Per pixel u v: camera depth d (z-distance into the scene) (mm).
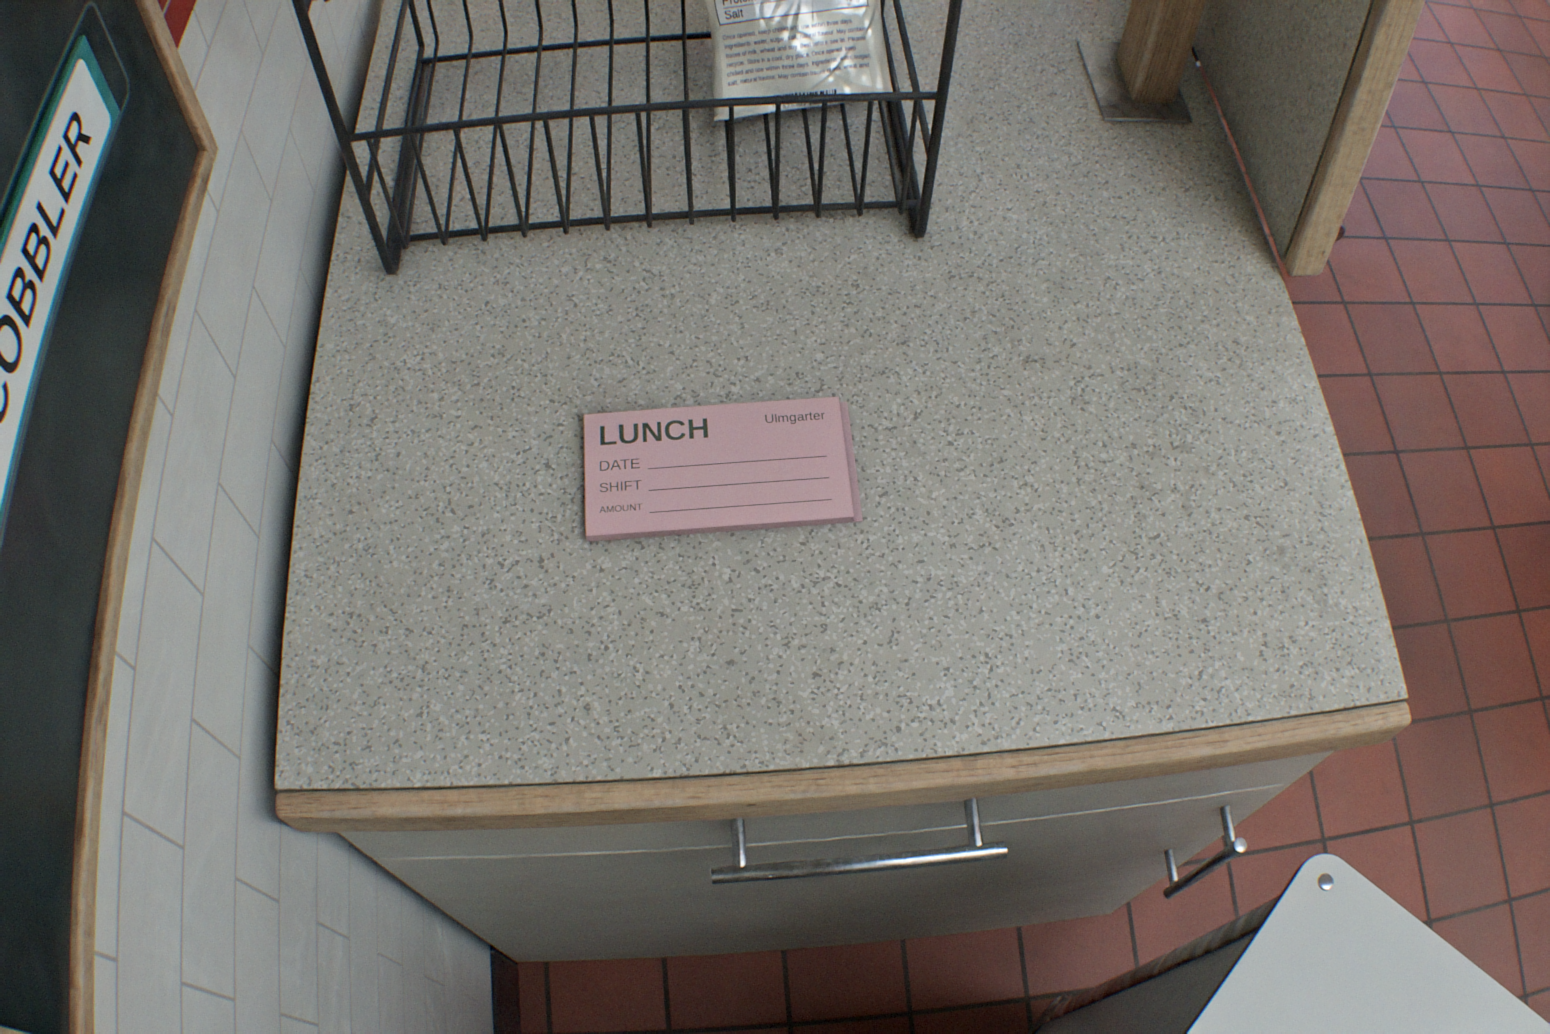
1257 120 916
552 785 723
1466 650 1743
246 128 759
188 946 589
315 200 921
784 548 798
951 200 937
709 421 830
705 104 774
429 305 881
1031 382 861
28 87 438
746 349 868
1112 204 942
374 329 871
